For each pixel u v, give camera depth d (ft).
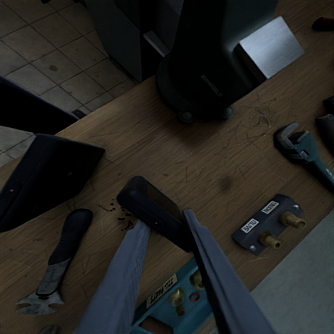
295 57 0.320
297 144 0.658
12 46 2.654
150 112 0.549
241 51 0.296
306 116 0.738
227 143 0.640
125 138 0.535
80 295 0.541
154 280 0.609
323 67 0.739
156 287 0.613
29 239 0.487
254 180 0.692
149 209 0.291
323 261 0.685
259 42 0.295
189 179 0.610
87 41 2.933
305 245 0.783
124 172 0.544
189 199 0.618
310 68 0.719
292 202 0.666
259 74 0.311
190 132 0.594
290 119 0.715
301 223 0.604
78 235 0.435
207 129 0.612
